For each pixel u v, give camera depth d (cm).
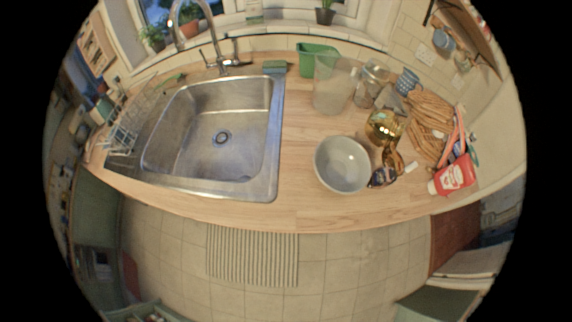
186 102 51.6
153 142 36.2
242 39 40.4
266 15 41.4
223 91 50.8
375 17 29.8
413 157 31.4
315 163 25.2
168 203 25.8
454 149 25.9
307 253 95.7
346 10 35.3
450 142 19.6
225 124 57.1
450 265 47.9
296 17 42.2
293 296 78.1
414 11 14.4
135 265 67.3
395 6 17.5
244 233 102.2
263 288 81.5
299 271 88.9
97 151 33.3
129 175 27.8
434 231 88.5
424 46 25.2
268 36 40.0
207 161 49.4
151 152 35.4
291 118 36.2
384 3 20.2
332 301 73.6
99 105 26.1
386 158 30.2
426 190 26.7
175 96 44.5
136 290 47.8
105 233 55.7
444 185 20.6
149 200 25.5
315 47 39.8
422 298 39.2
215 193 27.1
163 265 78.9
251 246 97.6
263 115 59.0
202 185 27.9
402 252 86.7
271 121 35.5
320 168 28.4
